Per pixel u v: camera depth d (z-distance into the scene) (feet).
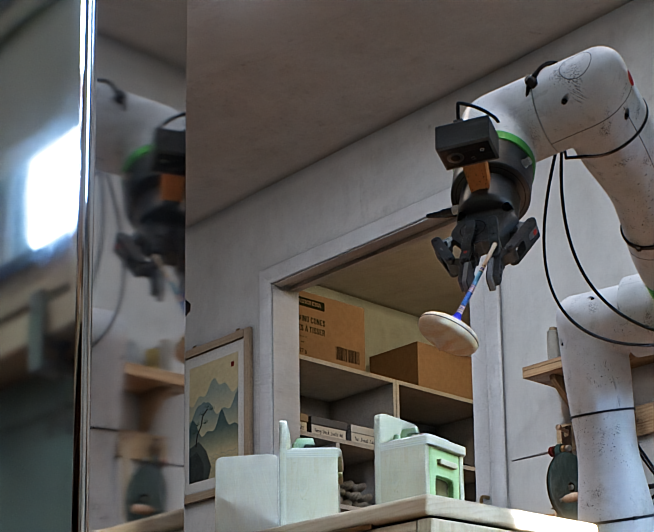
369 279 19.134
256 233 16.104
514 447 12.715
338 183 15.066
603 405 6.635
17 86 0.969
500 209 5.219
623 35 12.275
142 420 1.139
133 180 1.121
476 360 13.391
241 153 15.153
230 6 12.229
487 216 5.235
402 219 14.155
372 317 20.050
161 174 1.269
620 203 5.814
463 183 5.355
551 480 9.523
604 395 6.631
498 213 5.220
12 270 0.945
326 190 15.210
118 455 1.031
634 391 11.757
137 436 1.114
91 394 0.939
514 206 5.223
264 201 16.055
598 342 6.622
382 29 12.651
